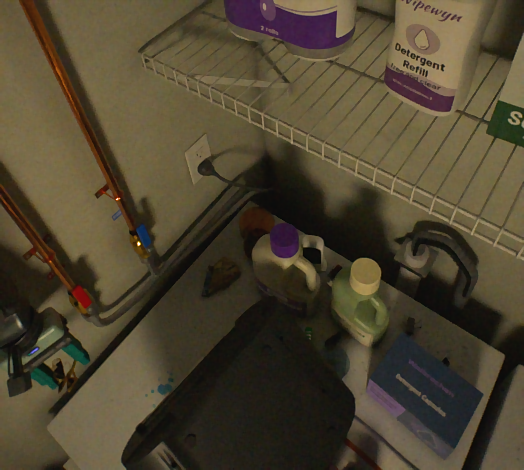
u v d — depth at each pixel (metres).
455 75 0.595
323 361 0.865
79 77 0.742
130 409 0.983
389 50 0.649
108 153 0.859
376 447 0.903
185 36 0.902
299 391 0.808
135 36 0.802
